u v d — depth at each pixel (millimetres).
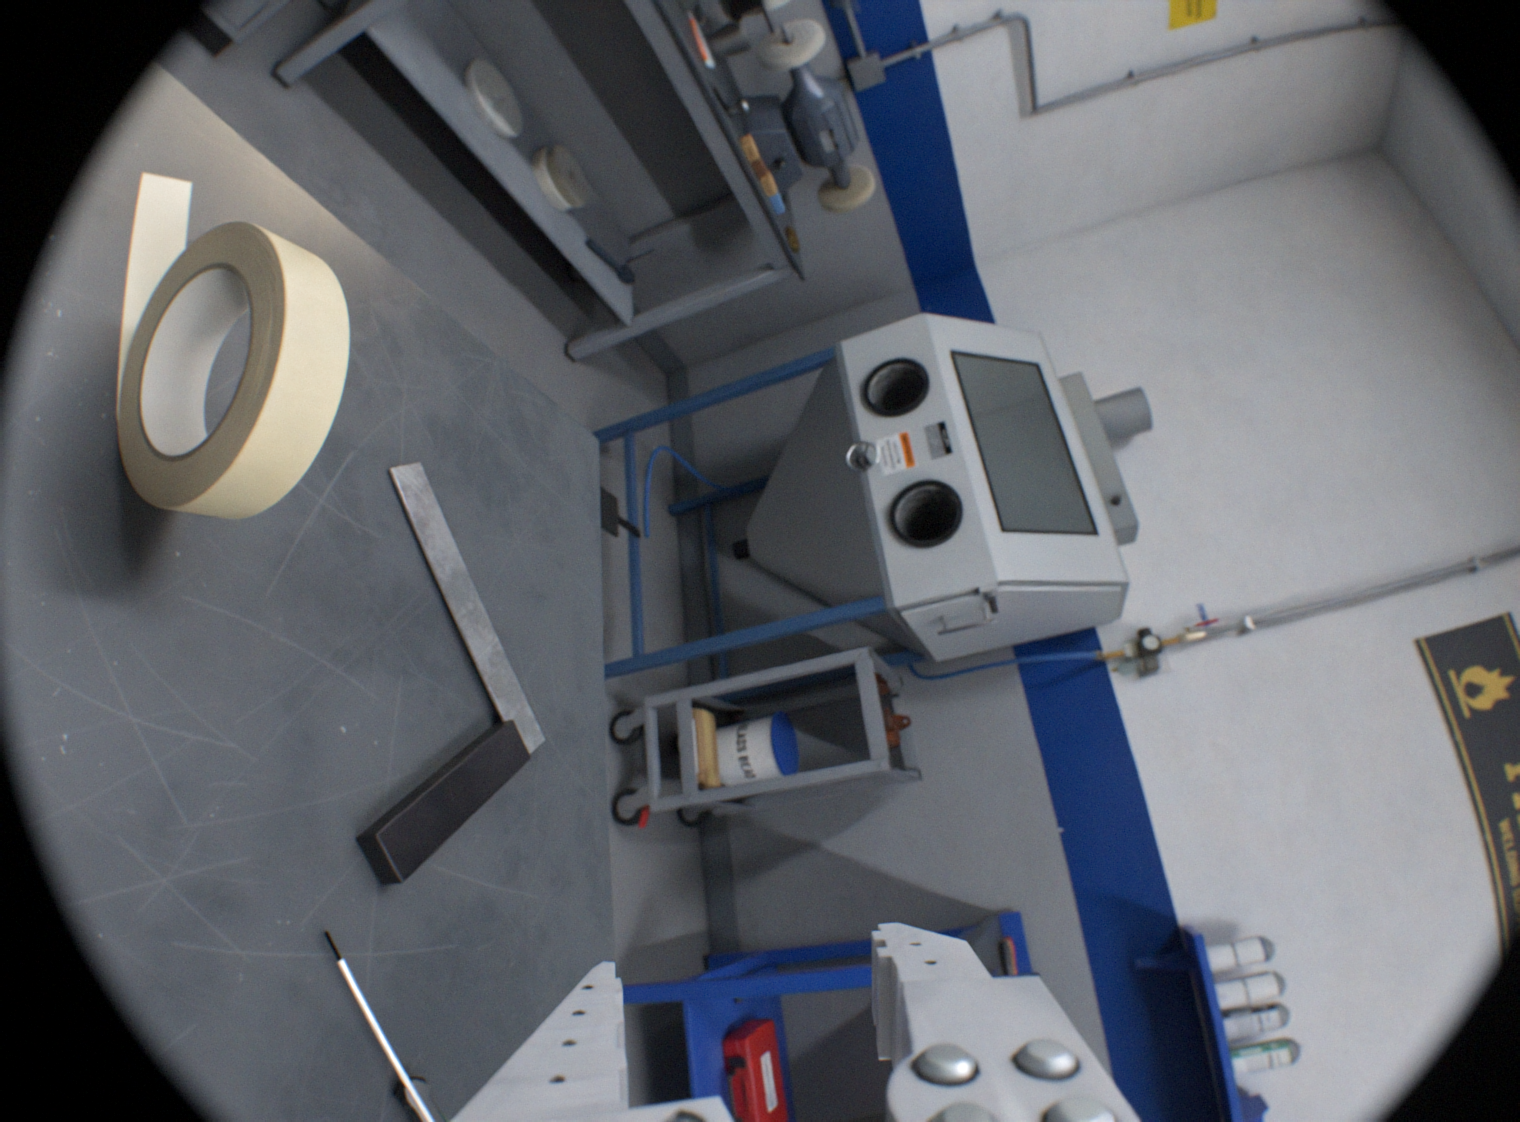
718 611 2433
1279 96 2041
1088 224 2509
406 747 279
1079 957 1767
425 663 301
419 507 317
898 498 1719
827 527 1857
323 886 227
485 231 1948
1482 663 1639
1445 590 1735
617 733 1903
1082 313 2414
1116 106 2063
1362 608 1803
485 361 398
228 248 185
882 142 2117
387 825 247
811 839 2120
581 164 2048
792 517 1982
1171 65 1913
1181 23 1809
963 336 1907
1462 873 1500
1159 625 1986
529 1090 75
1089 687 1997
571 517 443
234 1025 181
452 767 287
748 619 2454
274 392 172
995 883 1904
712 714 1959
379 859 244
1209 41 1864
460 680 319
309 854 226
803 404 2693
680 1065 1782
